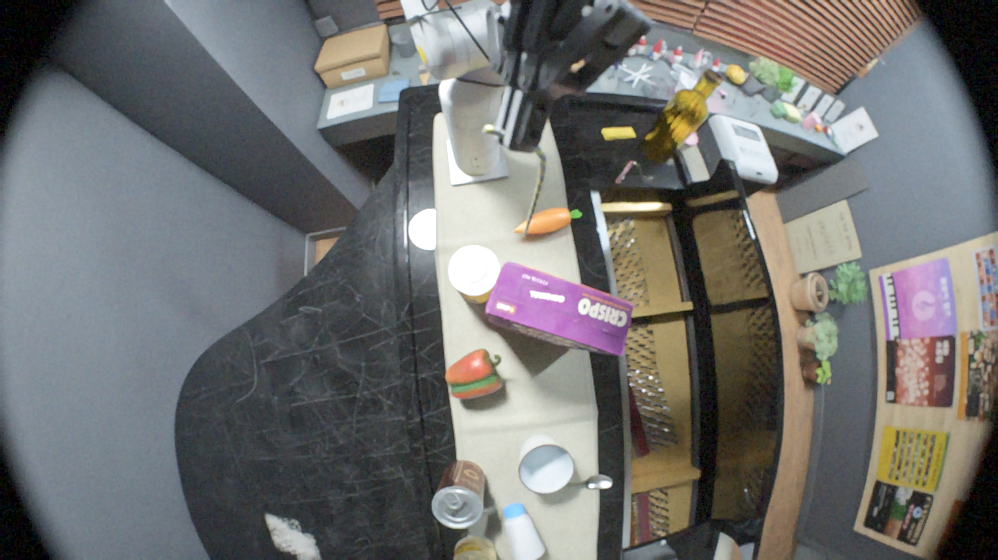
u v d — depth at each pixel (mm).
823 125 1002
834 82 782
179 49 294
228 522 470
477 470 467
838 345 1269
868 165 833
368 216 588
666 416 643
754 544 287
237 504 482
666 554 502
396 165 581
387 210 590
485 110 385
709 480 605
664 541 508
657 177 645
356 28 854
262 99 599
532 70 130
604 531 468
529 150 174
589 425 502
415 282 543
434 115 601
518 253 550
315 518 488
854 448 965
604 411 507
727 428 491
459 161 527
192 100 453
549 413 504
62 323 219
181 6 210
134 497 308
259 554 459
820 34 542
